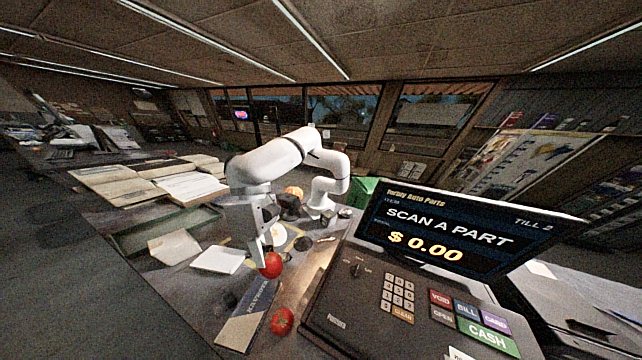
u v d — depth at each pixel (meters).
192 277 0.400
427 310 0.262
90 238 1.379
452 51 1.526
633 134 1.847
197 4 1.137
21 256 1.173
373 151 3.418
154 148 4.914
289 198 0.581
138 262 0.429
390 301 0.273
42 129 2.420
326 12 1.120
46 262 1.142
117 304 0.928
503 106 2.169
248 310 0.307
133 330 0.824
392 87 2.588
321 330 0.253
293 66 2.267
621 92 1.720
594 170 2.158
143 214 0.629
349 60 1.915
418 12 1.057
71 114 4.288
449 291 0.286
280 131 4.371
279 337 0.301
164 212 0.651
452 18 1.090
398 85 2.527
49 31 1.749
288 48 1.720
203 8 1.176
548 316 0.282
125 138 1.577
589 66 1.622
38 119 3.929
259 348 0.285
